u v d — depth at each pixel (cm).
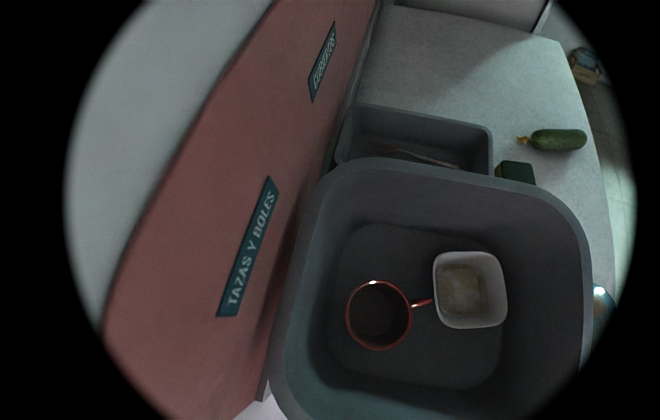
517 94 57.6
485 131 43.0
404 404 27.9
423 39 65.9
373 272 40.9
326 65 32.1
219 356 18.7
